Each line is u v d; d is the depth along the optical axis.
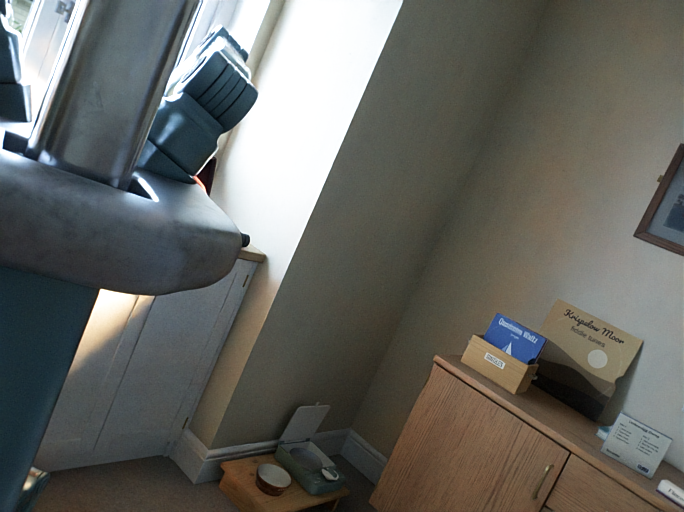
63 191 0.657
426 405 1.872
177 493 1.845
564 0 2.284
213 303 1.853
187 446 1.966
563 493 1.596
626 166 2.059
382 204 2.069
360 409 2.552
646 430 1.589
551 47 2.286
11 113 0.847
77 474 1.731
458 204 2.421
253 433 2.069
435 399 1.857
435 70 1.977
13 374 0.755
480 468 1.740
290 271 1.859
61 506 1.586
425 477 1.838
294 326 1.989
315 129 1.860
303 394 2.197
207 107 0.991
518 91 2.340
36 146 0.707
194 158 0.990
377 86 1.802
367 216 2.034
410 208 2.208
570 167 2.174
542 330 2.114
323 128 1.841
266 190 1.948
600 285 2.051
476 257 2.340
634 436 1.599
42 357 0.767
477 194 2.378
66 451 1.665
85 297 0.773
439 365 1.880
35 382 0.773
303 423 2.150
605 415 1.981
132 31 0.705
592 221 2.099
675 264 1.925
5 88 0.831
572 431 1.708
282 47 2.006
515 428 1.697
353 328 2.261
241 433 2.018
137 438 1.843
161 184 0.888
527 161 2.275
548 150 2.232
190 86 0.968
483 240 2.333
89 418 1.681
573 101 2.204
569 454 1.604
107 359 1.646
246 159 2.028
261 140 1.998
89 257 0.684
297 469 2.032
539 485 1.601
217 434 1.927
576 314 2.074
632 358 1.940
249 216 1.977
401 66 1.845
